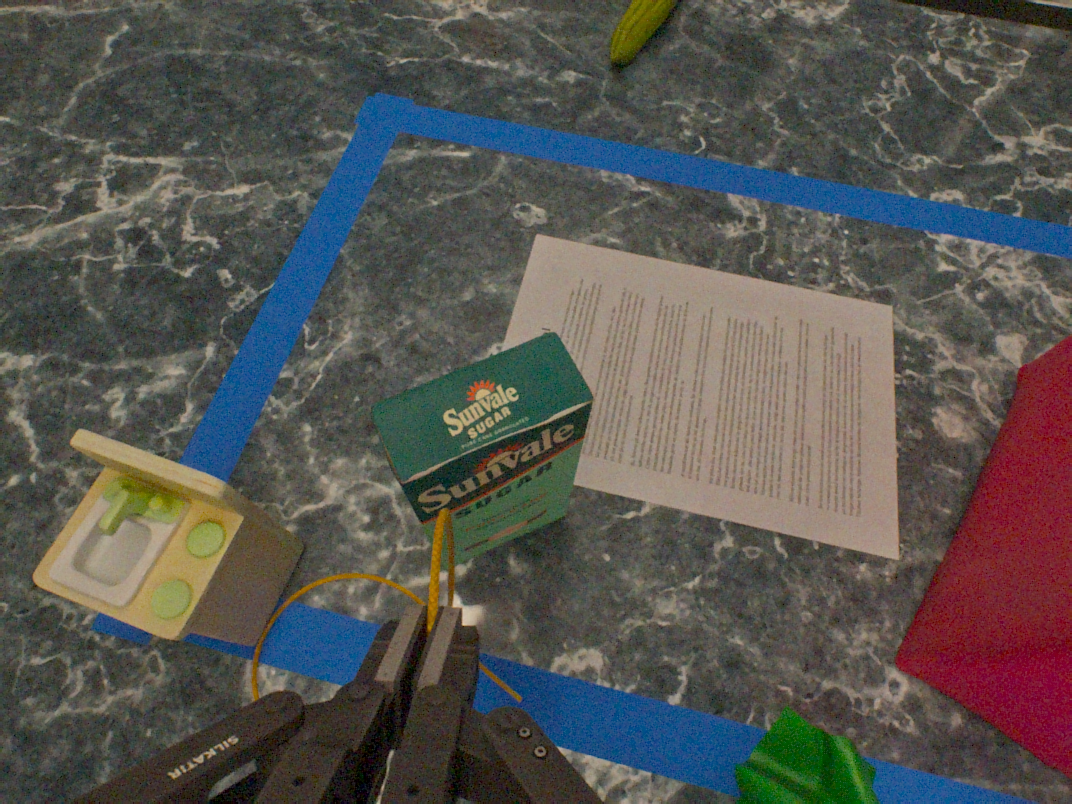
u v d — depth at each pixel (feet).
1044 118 2.023
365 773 0.502
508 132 1.922
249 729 0.467
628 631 1.289
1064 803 1.174
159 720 1.193
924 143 1.954
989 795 1.176
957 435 1.509
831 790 1.125
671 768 1.182
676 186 1.843
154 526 1.036
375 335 1.587
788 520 1.402
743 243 1.754
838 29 2.197
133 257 1.673
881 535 1.393
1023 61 2.149
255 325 1.589
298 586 1.310
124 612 0.987
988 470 1.398
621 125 1.951
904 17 2.240
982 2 2.414
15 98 1.929
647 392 1.536
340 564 1.332
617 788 1.165
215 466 1.420
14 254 1.667
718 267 1.714
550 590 1.321
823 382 1.562
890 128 1.980
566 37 2.134
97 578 1.025
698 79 2.057
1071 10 2.367
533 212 1.783
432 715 0.486
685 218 1.789
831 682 1.257
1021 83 2.097
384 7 2.179
